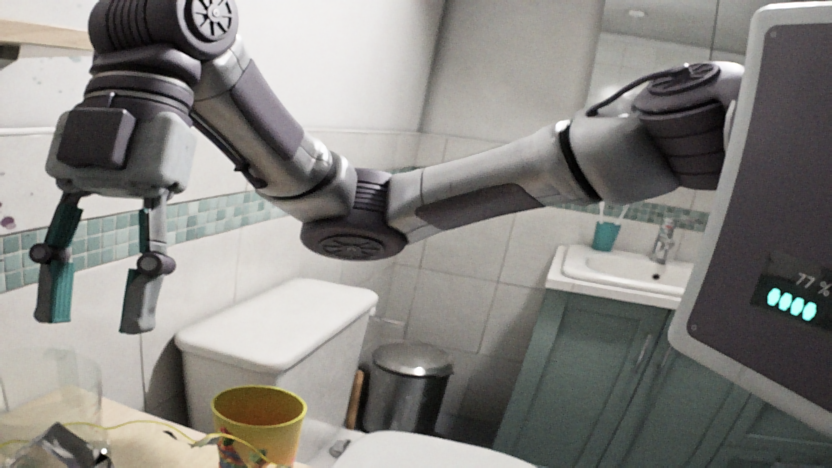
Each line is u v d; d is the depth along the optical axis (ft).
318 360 3.149
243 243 3.278
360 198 1.748
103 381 2.347
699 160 1.230
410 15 4.774
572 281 4.424
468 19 5.584
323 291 3.709
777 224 0.867
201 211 2.798
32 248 0.924
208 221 2.881
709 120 1.140
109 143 0.850
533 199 1.545
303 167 1.504
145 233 0.950
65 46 1.118
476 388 6.567
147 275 0.948
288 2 2.949
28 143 1.680
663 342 4.387
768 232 0.885
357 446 3.703
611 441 4.718
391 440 3.829
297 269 4.083
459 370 6.567
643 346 4.313
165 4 0.906
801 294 0.807
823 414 0.727
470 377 6.559
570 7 5.272
